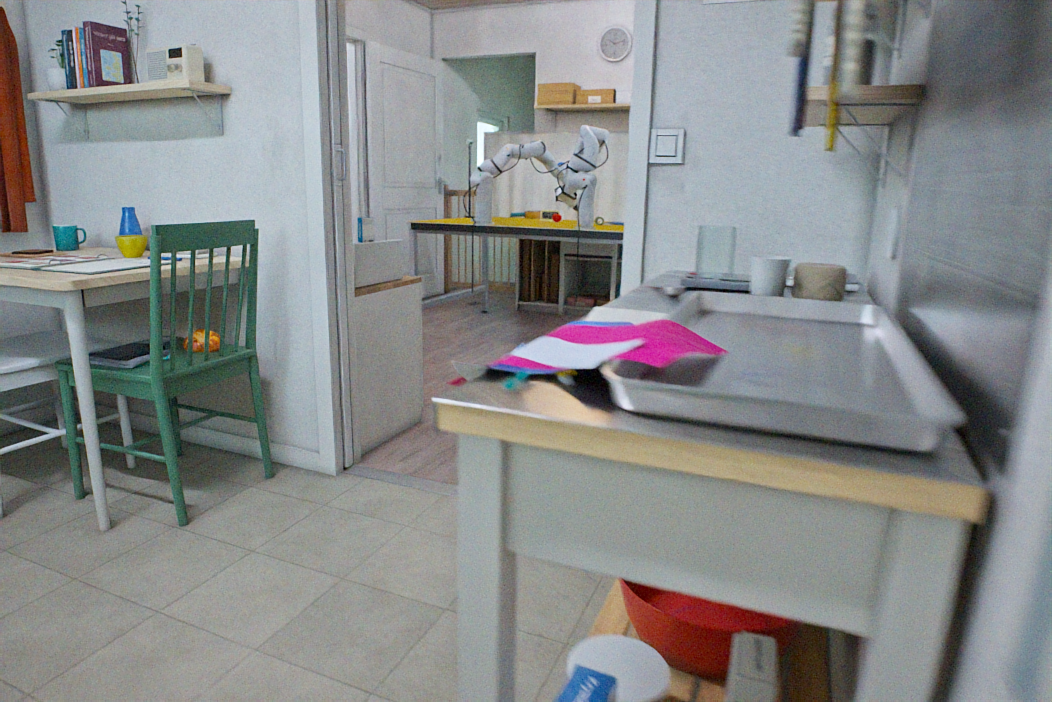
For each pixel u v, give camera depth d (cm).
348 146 216.6
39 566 169.6
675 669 105.9
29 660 135.5
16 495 207.8
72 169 253.0
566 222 452.5
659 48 161.7
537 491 60.6
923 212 86.9
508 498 61.9
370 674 136.1
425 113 560.1
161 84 204.1
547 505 60.5
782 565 53.1
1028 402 42.5
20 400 262.8
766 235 161.1
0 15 234.7
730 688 82.3
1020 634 26.9
